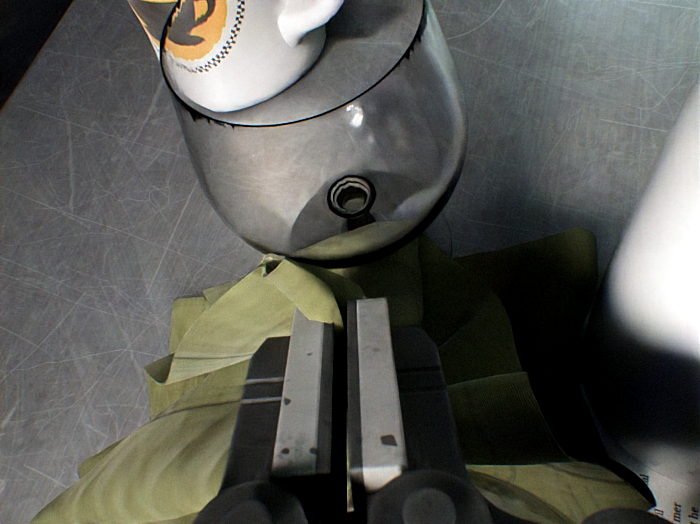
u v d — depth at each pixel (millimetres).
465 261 202
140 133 278
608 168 220
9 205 273
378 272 169
